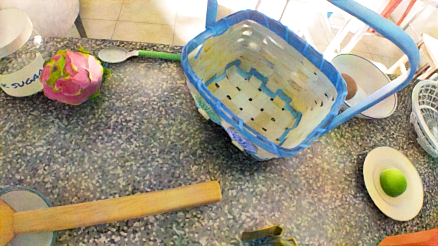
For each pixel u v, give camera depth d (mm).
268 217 312
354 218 329
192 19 1676
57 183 288
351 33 1934
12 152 294
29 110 325
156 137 339
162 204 240
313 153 368
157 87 379
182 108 368
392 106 391
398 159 376
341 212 330
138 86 374
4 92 331
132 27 1551
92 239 266
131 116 348
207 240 287
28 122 317
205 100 258
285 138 345
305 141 246
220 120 292
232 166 337
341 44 1832
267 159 328
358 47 1858
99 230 272
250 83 395
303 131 301
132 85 373
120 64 388
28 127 314
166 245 277
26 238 247
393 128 422
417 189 354
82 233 267
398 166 374
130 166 314
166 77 391
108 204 234
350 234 317
